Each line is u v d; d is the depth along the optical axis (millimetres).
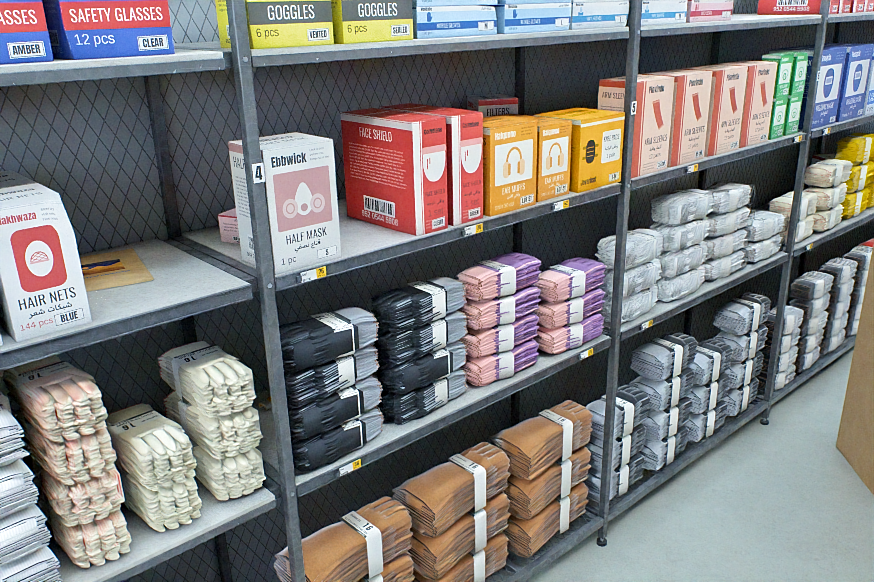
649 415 2845
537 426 2418
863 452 3026
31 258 1226
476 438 2832
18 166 1587
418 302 1837
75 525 1422
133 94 1705
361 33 1521
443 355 1947
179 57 1288
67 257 1263
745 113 2662
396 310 1809
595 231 3007
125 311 1362
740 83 2571
